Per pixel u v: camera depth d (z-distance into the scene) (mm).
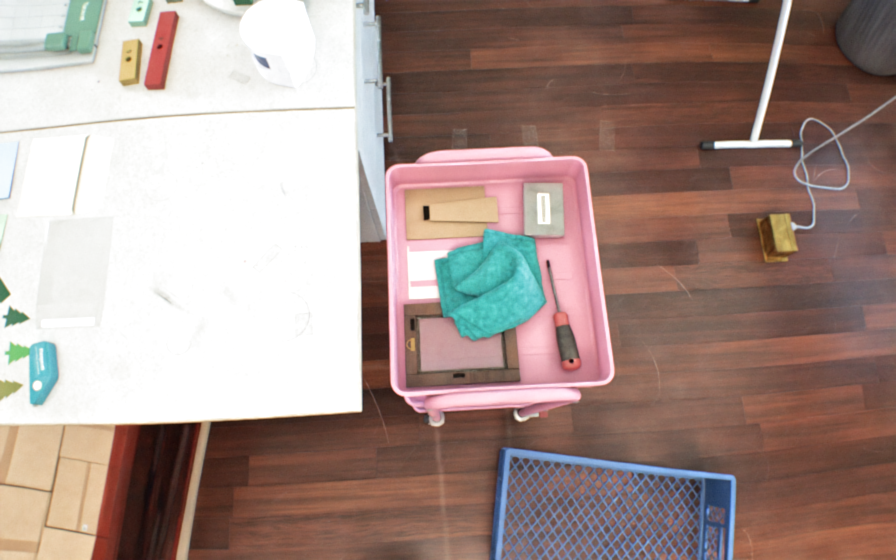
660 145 1900
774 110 1946
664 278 1773
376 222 1544
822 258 1799
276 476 1598
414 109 1924
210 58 969
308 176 912
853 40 1937
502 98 1940
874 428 1652
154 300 853
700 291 1763
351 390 821
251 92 952
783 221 1754
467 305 947
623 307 1746
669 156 1889
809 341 1725
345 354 835
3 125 932
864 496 1597
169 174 909
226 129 932
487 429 1641
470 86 1951
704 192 1855
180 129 931
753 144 1881
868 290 1773
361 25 1341
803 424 1656
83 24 970
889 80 1999
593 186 1856
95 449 1173
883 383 1690
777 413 1664
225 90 952
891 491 1601
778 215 1759
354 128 938
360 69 1274
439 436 1633
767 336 1727
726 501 1458
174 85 954
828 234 1823
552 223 1023
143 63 966
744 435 1646
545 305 1003
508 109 1929
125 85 953
